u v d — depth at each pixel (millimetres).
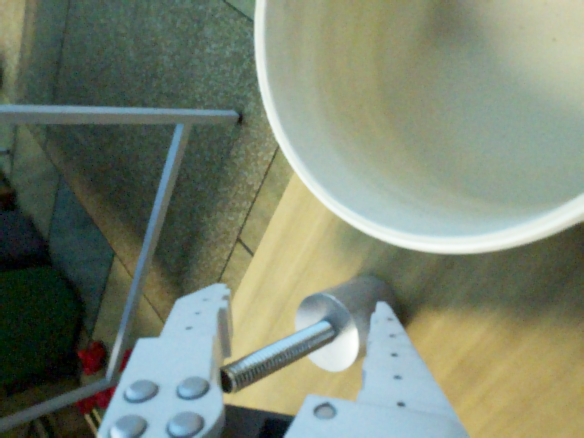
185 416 84
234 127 1552
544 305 137
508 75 128
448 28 134
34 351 2403
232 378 126
